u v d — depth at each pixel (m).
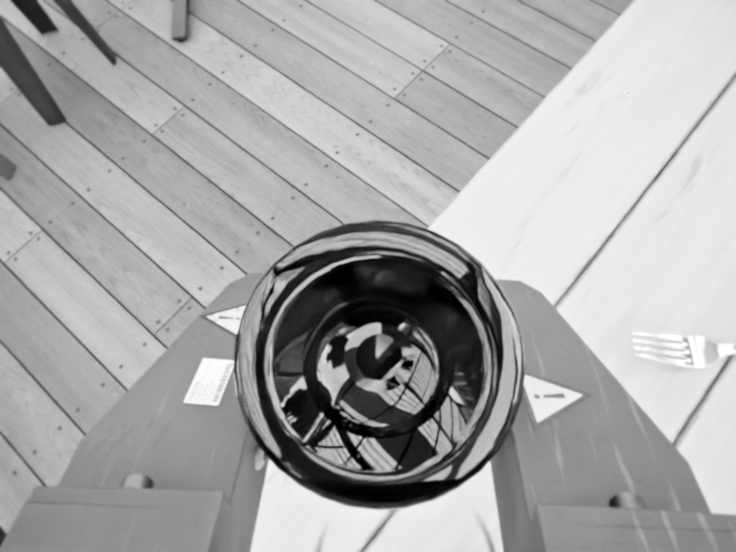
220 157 1.732
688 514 0.099
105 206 1.690
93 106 1.845
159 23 1.971
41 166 1.764
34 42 1.995
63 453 1.413
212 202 1.671
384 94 1.783
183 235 1.634
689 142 0.538
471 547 0.416
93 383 1.479
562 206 0.520
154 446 0.117
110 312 1.555
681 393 0.449
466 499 0.429
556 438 0.119
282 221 1.630
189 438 0.119
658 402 0.447
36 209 1.703
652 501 0.108
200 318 0.148
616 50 0.587
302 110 1.781
